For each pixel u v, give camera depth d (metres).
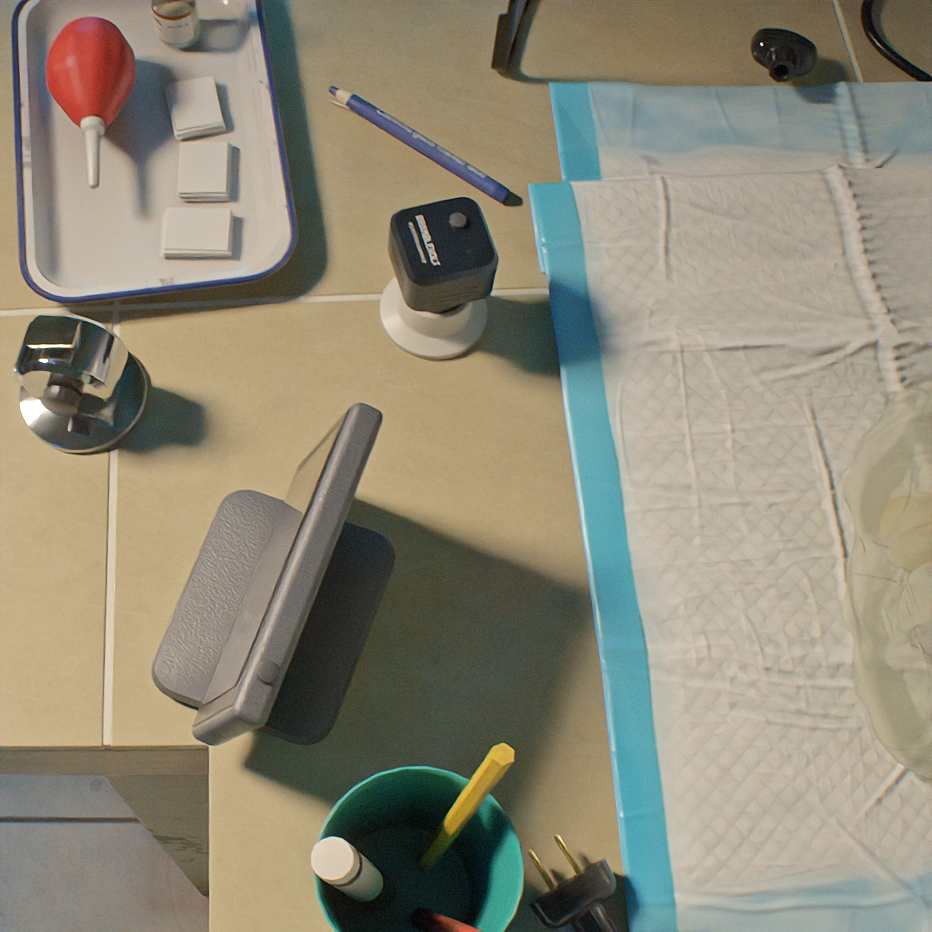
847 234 0.632
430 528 0.613
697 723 0.557
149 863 1.420
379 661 0.591
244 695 0.490
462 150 0.692
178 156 0.708
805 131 0.672
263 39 0.714
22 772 0.656
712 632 0.571
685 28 0.709
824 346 0.613
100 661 0.606
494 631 0.591
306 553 0.509
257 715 0.488
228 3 0.743
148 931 1.392
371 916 0.546
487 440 0.627
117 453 0.646
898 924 0.514
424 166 0.691
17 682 0.607
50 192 0.707
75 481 0.643
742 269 0.636
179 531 0.627
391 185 0.688
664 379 0.620
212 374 0.657
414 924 0.528
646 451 0.609
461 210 0.598
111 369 0.615
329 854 0.433
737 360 0.618
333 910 0.502
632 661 0.571
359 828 0.535
